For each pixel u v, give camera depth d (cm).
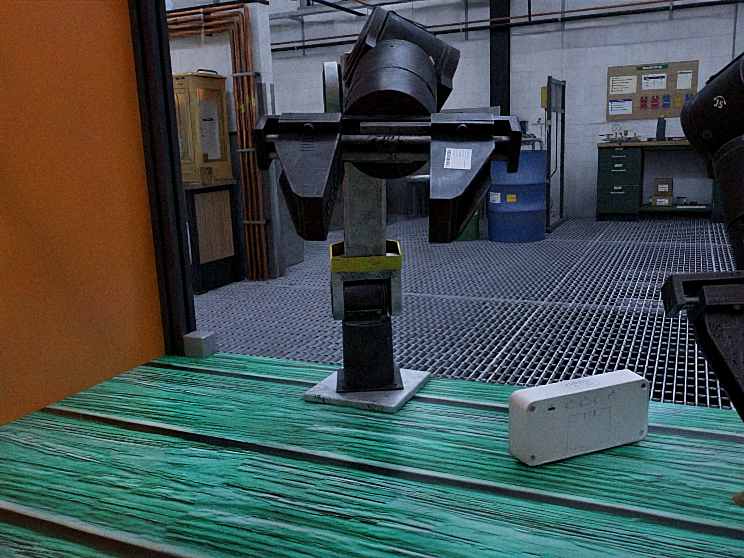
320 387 93.3
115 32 101.4
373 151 39.3
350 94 41.6
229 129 532.6
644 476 68.3
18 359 89.3
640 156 769.2
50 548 60.1
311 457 75.3
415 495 66.5
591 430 72.7
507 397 90.2
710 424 79.6
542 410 69.8
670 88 789.0
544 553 56.5
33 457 78.1
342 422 84.3
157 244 110.4
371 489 67.9
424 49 48.0
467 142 36.5
